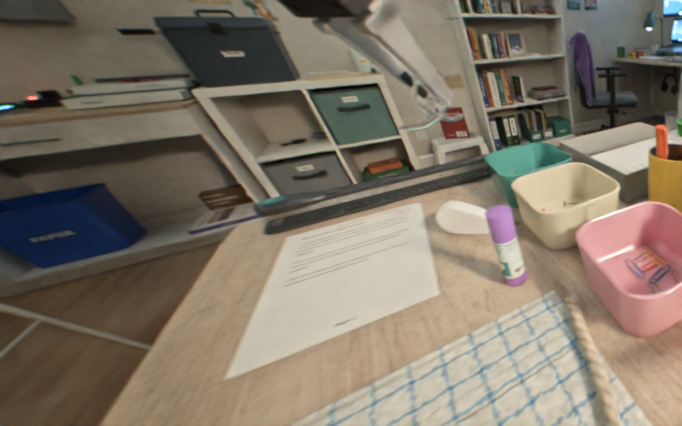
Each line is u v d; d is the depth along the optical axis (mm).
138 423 191
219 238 1611
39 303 1257
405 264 316
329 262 321
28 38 1312
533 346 230
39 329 1142
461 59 2325
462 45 2166
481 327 246
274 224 380
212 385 211
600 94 2755
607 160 599
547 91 2615
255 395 204
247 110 1760
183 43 1356
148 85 1417
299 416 192
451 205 343
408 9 2022
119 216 1461
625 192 451
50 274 1319
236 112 1627
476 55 2164
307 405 198
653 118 3323
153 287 1326
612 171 460
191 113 1375
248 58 1486
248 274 309
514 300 273
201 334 247
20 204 1344
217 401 201
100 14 1388
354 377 214
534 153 499
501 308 265
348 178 1894
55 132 1181
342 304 270
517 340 235
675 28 2849
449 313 261
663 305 215
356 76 1745
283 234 371
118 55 1456
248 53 1479
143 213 1686
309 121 1954
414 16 2055
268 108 1823
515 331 242
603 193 391
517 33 2338
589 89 2432
